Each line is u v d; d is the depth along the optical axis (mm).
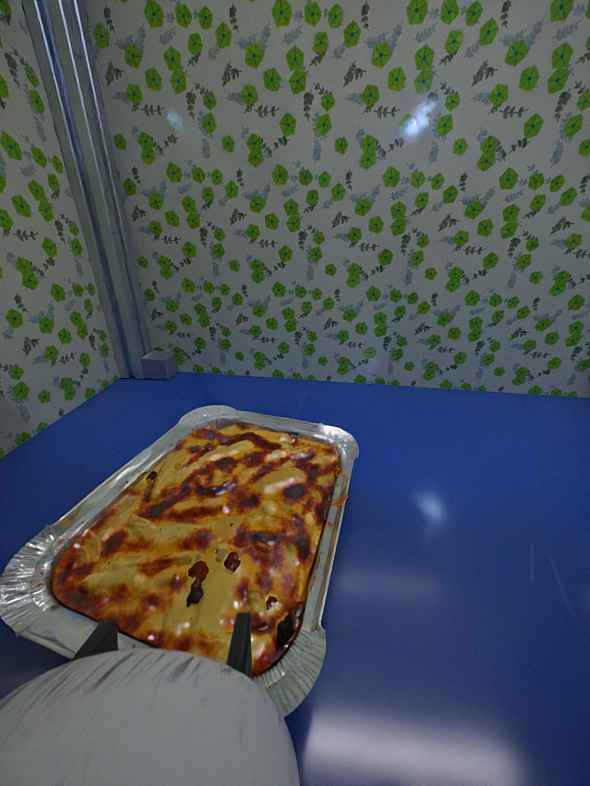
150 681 58
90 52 325
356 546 221
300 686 118
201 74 330
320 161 355
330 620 177
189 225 399
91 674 60
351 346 455
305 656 128
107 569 163
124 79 337
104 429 344
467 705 147
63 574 163
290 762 58
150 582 158
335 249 396
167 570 164
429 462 310
